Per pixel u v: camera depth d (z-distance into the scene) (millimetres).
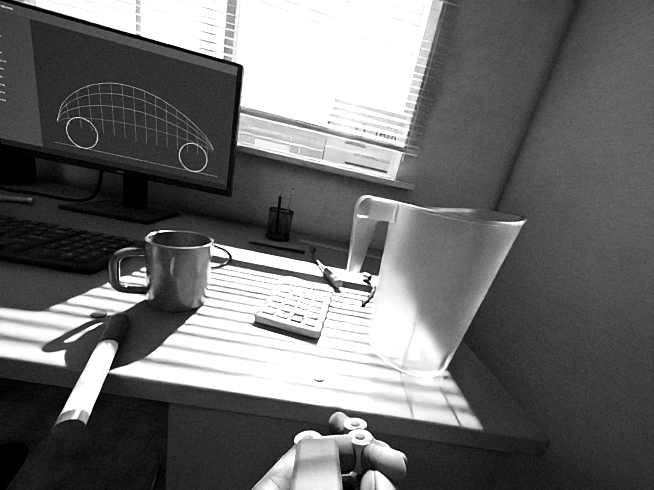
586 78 691
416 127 857
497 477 721
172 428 266
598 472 503
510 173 906
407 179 905
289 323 336
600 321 549
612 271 546
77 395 181
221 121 647
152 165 663
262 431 269
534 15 773
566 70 759
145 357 246
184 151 660
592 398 537
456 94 831
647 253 495
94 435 784
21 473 665
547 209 731
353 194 916
